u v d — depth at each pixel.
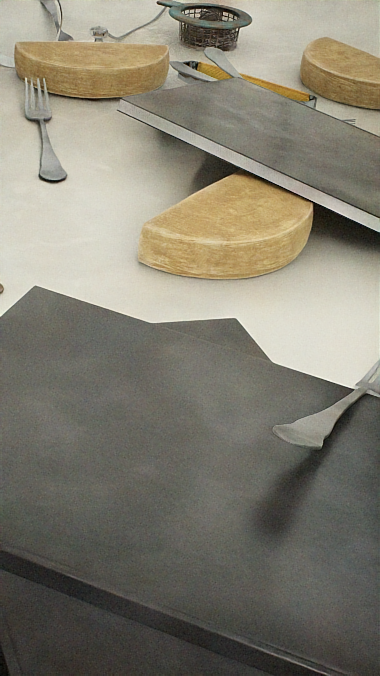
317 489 0.359
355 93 0.813
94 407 0.379
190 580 0.306
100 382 0.395
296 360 0.474
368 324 0.510
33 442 0.352
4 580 0.303
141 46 0.811
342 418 0.405
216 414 0.390
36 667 0.277
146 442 0.365
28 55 0.771
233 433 0.381
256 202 0.564
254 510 0.342
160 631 0.297
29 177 0.632
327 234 0.601
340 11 1.022
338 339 0.494
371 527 0.346
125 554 0.311
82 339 0.422
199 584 0.305
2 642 0.282
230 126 0.634
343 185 0.586
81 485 0.336
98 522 0.322
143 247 0.534
